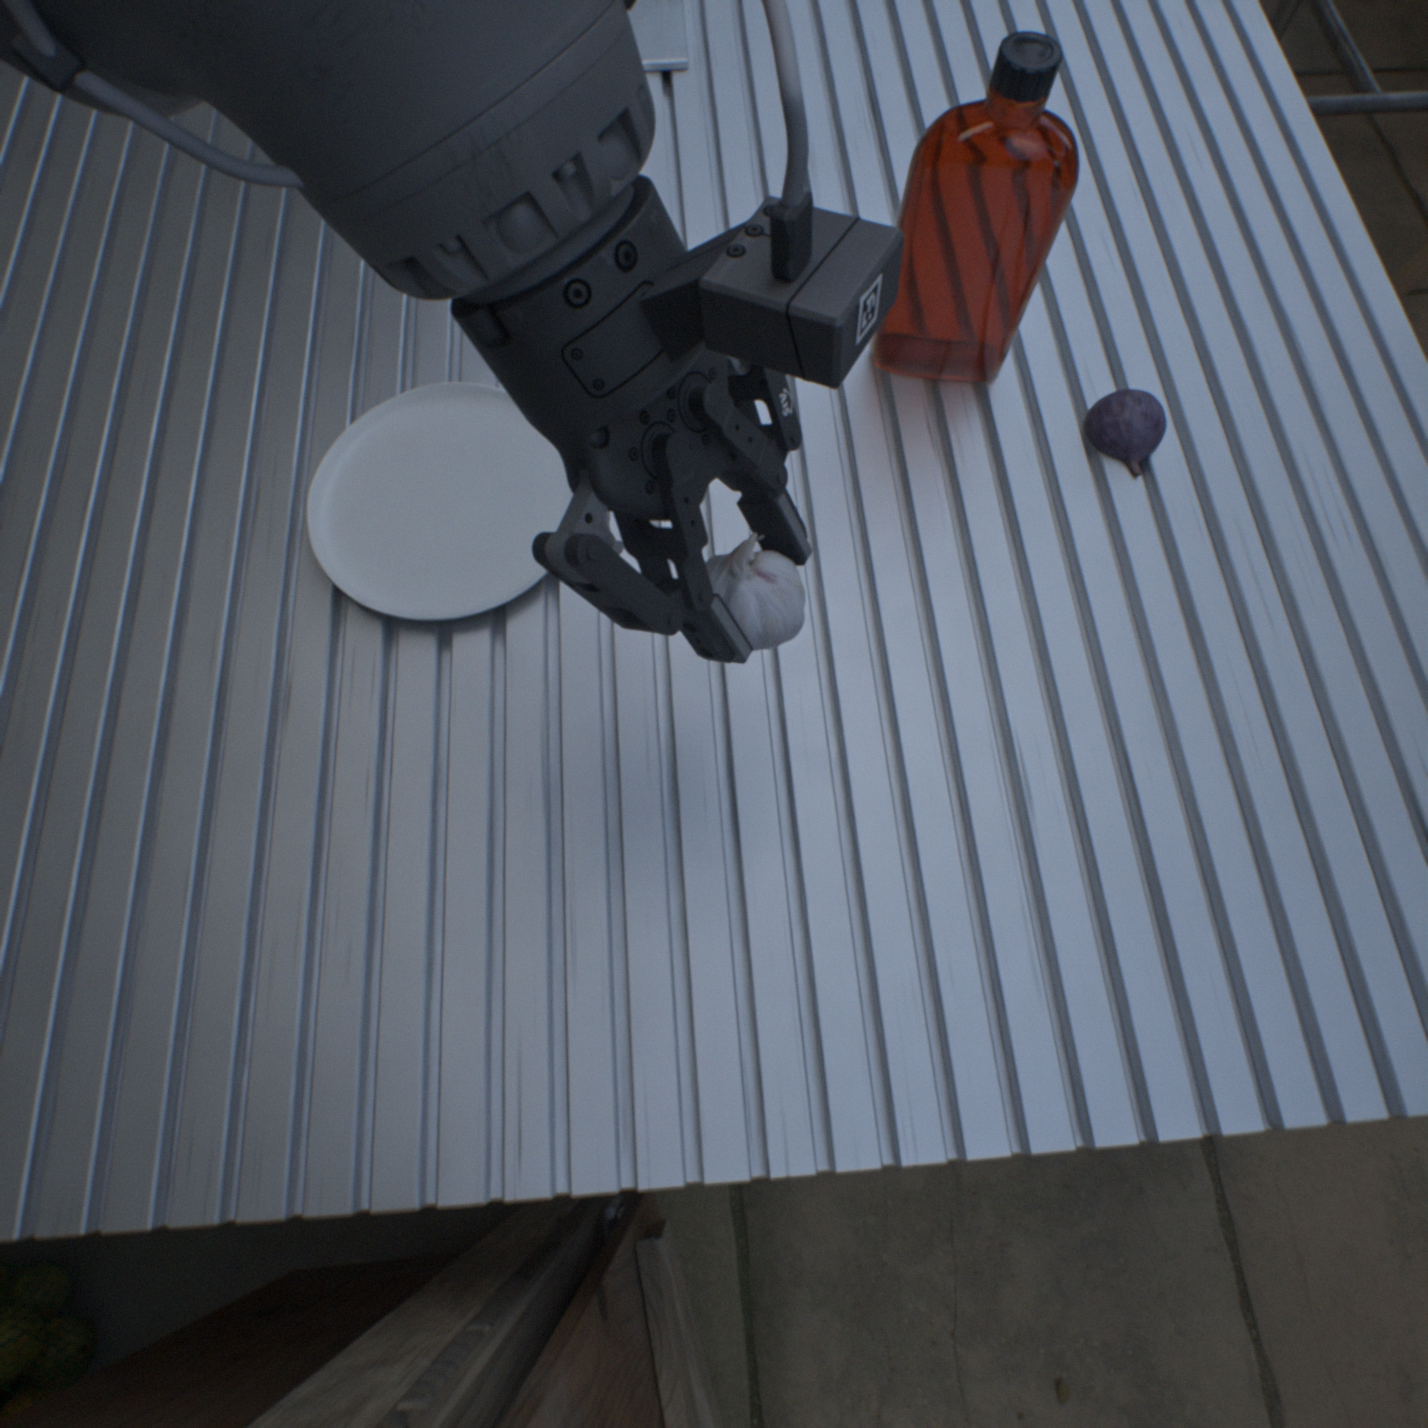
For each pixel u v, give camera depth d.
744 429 0.338
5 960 0.487
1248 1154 1.109
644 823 0.513
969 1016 0.477
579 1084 0.464
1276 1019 0.476
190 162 0.702
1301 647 0.564
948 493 0.608
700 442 0.329
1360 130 1.768
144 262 0.668
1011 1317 1.047
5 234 0.675
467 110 0.207
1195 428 0.613
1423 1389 1.021
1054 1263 1.067
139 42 0.202
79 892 0.503
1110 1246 1.074
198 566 0.572
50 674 0.545
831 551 0.577
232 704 0.539
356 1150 0.454
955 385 0.625
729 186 0.693
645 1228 0.898
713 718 0.537
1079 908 0.497
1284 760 0.538
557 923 0.505
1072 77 0.741
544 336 0.262
